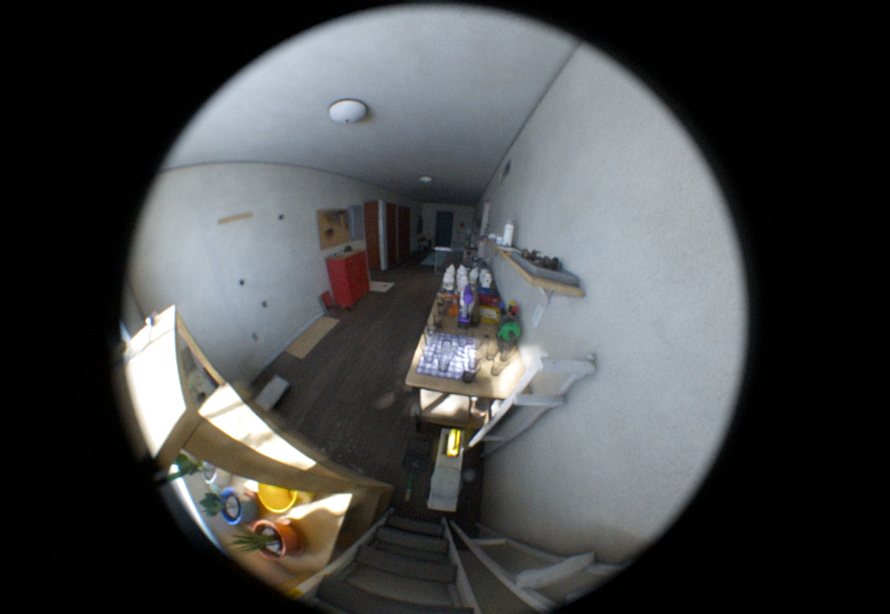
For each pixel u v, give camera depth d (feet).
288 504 0.498
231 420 0.918
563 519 0.500
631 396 0.555
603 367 0.909
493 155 4.421
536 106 1.259
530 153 2.201
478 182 8.835
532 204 2.543
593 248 1.108
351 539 0.814
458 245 25.714
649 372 0.458
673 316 0.324
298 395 4.017
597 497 0.389
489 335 3.230
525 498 1.149
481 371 2.443
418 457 3.097
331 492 0.628
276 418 3.109
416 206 20.784
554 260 1.732
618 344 0.790
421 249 25.907
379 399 4.508
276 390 3.667
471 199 16.266
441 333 3.201
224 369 2.597
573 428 1.036
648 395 0.418
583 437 0.866
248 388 3.500
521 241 3.261
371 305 9.298
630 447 0.391
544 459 1.239
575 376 1.046
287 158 2.838
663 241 0.339
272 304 4.789
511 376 2.353
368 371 5.369
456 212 23.342
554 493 0.811
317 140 2.552
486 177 7.466
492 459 2.649
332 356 5.728
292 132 1.655
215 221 1.620
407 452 3.153
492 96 1.355
